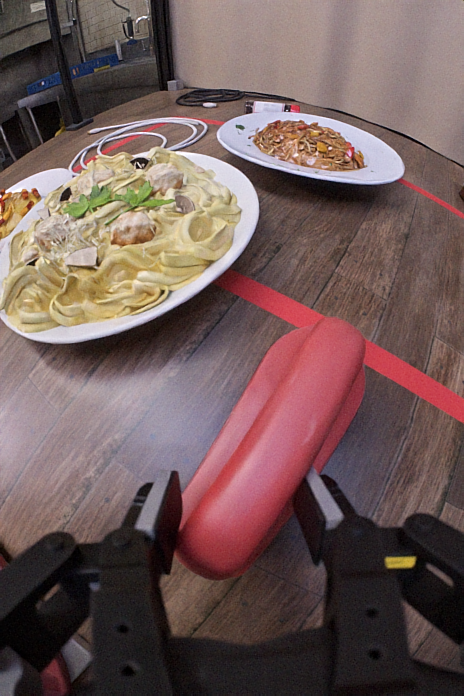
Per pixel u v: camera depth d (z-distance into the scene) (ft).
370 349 0.654
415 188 1.086
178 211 0.649
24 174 1.191
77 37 2.816
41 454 0.504
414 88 1.202
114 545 0.171
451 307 0.734
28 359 0.613
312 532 0.240
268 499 0.259
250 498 0.257
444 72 0.931
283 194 0.950
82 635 0.303
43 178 1.029
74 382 0.592
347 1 0.769
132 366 0.617
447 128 1.278
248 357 0.637
